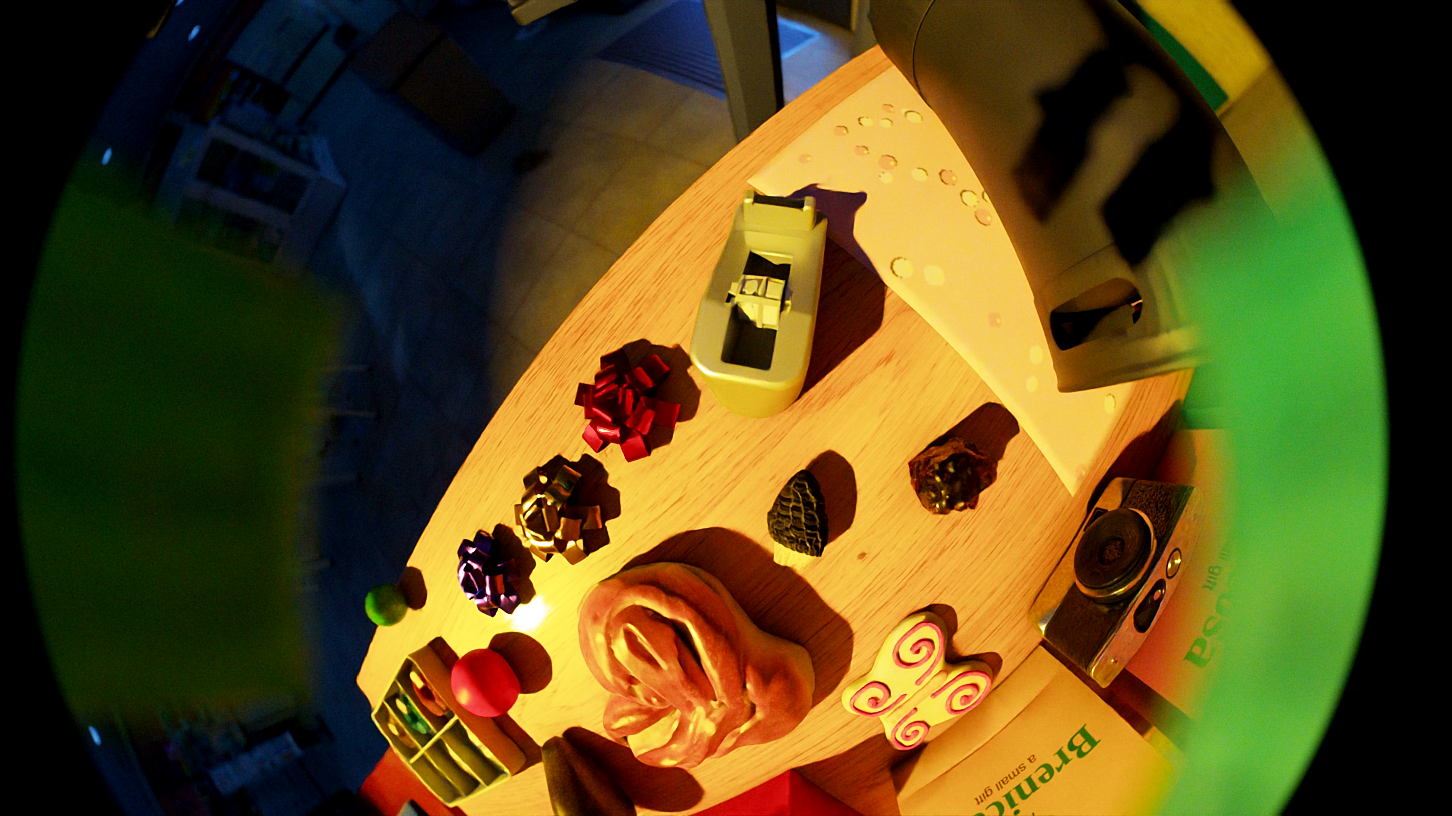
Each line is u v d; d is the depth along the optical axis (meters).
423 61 0.783
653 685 0.178
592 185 1.228
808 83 1.042
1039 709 0.133
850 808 0.197
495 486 0.256
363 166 1.697
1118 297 0.103
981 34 0.075
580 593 0.242
